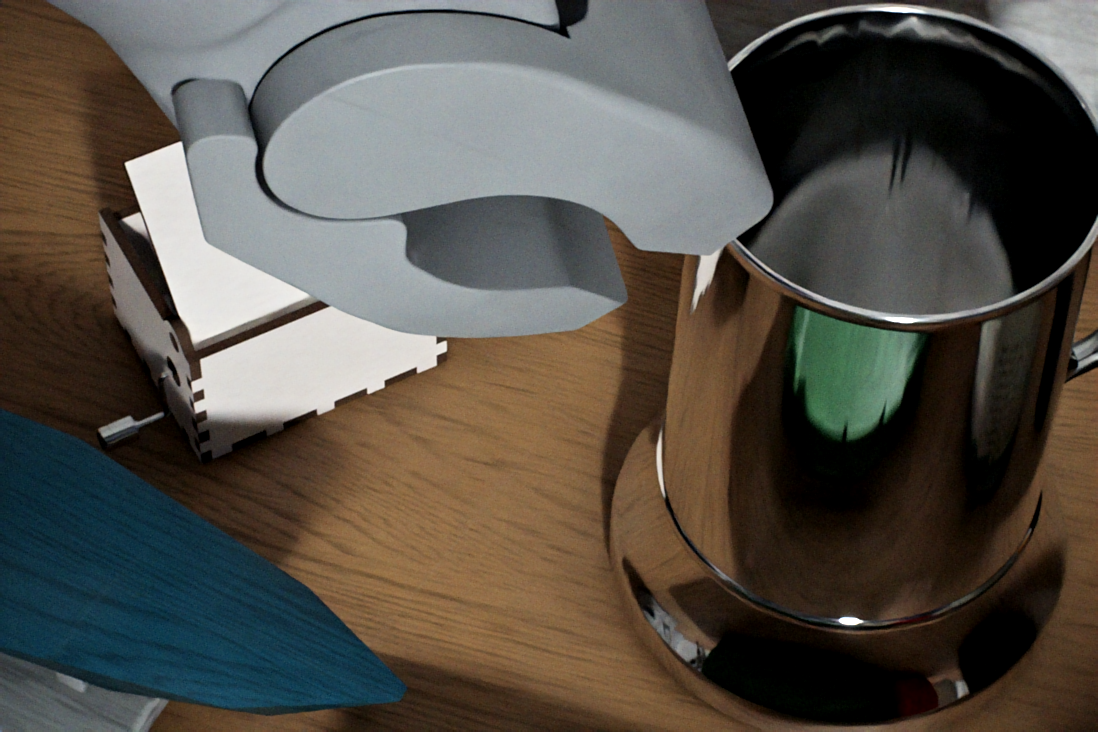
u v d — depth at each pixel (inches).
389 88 18.61
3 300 31.28
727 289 24.72
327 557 29.42
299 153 18.97
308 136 18.84
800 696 27.76
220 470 30.02
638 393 30.69
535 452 30.22
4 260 31.60
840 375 24.48
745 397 25.40
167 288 28.92
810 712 27.79
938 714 27.95
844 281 28.57
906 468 25.36
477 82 18.81
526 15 19.12
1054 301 24.40
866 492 25.63
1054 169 25.80
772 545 26.63
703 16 22.13
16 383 30.63
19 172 32.34
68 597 26.73
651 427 29.52
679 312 26.32
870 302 28.80
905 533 26.12
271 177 19.12
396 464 30.10
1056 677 28.73
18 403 30.48
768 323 24.48
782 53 25.71
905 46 25.98
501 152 19.57
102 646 26.51
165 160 28.61
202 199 19.13
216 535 27.28
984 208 27.08
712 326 25.29
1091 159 24.99
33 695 28.06
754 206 21.70
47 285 31.41
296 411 30.21
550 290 21.62
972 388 24.66
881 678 27.63
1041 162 25.98
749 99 25.73
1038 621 28.39
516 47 18.92
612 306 22.50
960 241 27.62
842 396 24.68
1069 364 28.28
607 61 19.61
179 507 27.51
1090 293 31.58
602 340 31.09
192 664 26.33
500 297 21.37
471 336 21.92
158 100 19.19
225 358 28.96
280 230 19.68
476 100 18.98
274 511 29.73
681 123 19.99
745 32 31.65
